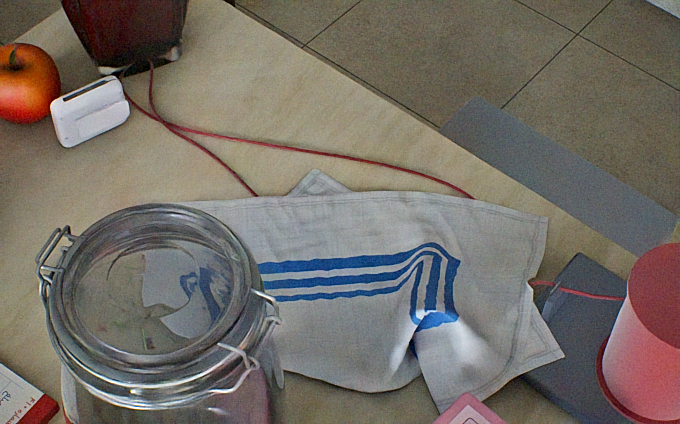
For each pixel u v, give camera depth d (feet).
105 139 2.840
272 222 2.681
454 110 7.059
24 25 7.442
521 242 2.650
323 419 2.373
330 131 2.876
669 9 7.661
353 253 2.631
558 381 2.398
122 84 2.951
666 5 7.657
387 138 2.866
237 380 1.676
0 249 2.621
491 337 2.436
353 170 2.798
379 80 7.204
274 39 3.079
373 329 2.502
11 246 2.628
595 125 7.013
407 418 2.379
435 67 7.290
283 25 7.497
